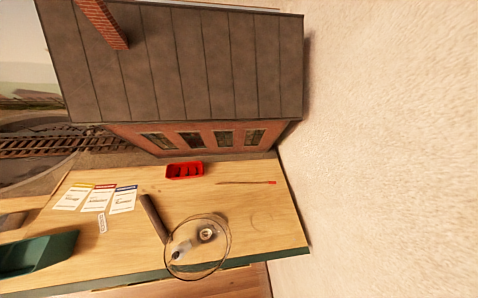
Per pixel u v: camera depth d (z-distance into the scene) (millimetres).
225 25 200
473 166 96
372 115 159
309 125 282
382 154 153
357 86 174
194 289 778
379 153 156
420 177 124
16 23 288
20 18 281
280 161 463
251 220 322
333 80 210
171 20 189
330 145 229
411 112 126
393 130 140
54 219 295
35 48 334
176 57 198
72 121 194
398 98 134
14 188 326
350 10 173
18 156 377
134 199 330
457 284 108
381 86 147
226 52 206
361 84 168
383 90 146
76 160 382
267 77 220
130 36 186
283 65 221
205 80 209
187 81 205
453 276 110
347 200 205
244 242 295
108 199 326
